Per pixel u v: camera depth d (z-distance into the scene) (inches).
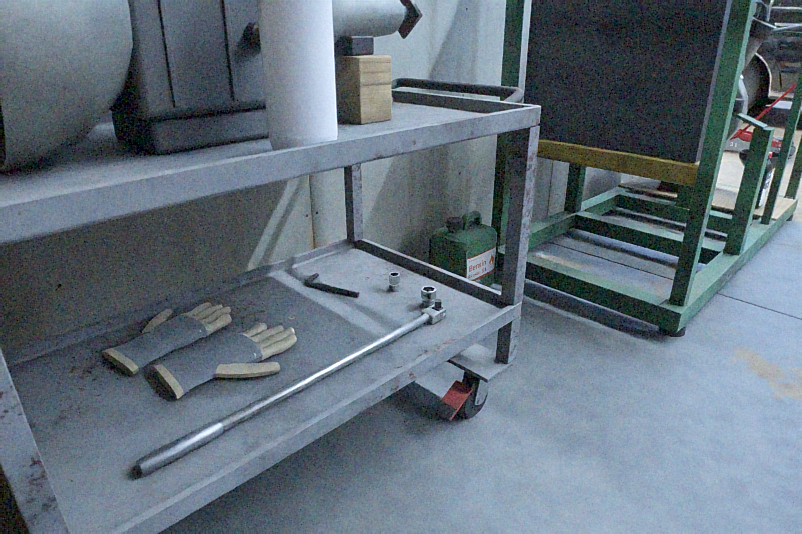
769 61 169.51
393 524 35.19
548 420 44.56
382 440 42.53
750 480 38.06
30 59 18.80
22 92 19.19
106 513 24.53
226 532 34.53
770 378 49.39
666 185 92.95
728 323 58.86
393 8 35.82
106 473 26.82
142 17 23.22
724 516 35.23
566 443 42.04
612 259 75.43
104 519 24.21
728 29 45.08
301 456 40.91
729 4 46.45
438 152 65.67
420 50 58.65
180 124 26.44
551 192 88.32
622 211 95.11
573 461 40.25
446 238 61.94
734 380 49.22
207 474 26.88
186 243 46.05
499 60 68.80
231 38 26.23
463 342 37.63
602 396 47.39
